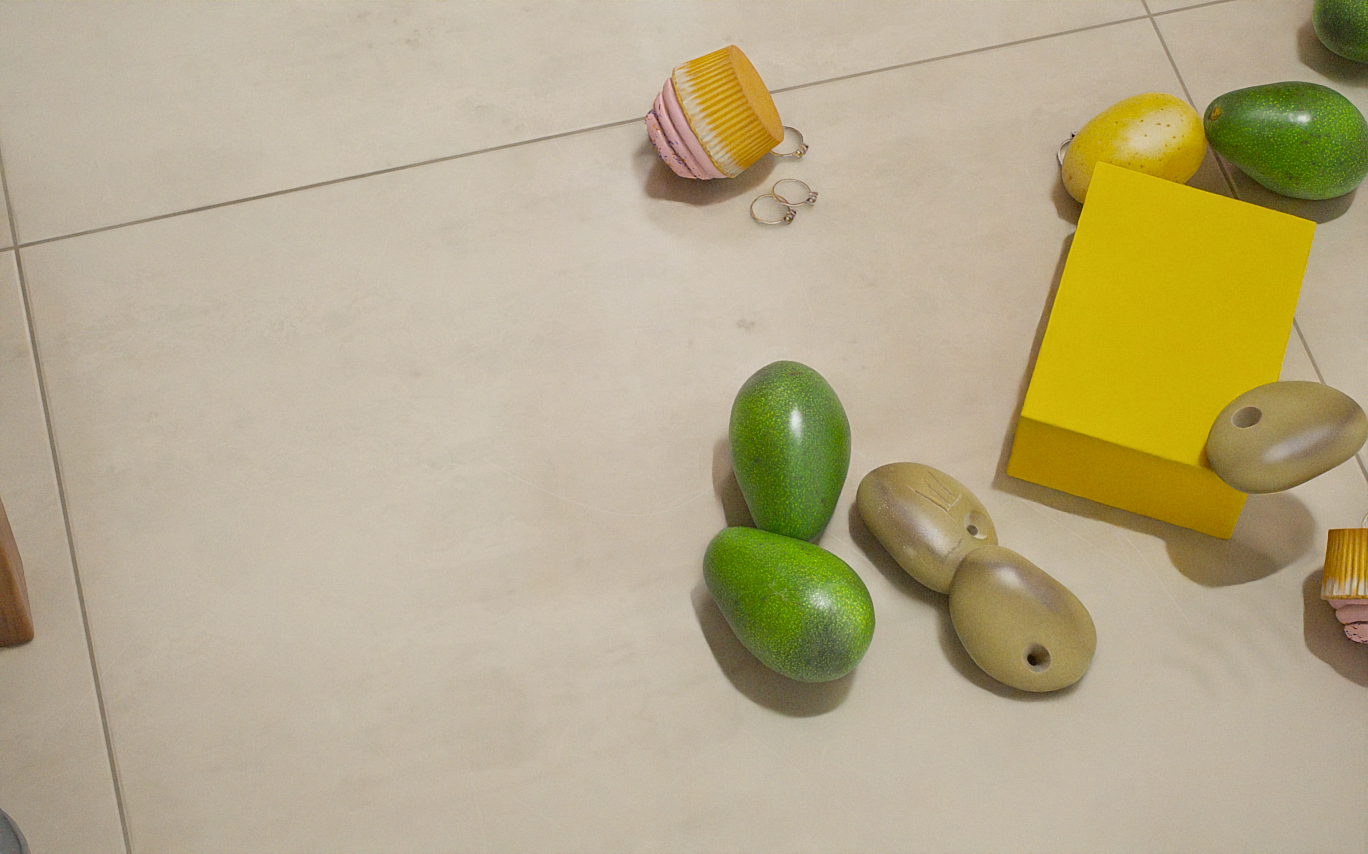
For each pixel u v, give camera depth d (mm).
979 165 1404
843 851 1203
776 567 1214
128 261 1356
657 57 1434
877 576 1276
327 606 1259
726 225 1379
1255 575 1282
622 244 1371
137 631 1249
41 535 1273
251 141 1397
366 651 1247
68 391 1315
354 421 1311
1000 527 1292
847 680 1247
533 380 1327
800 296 1357
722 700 1240
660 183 1391
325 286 1352
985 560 1237
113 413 1309
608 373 1330
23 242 1360
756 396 1262
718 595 1234
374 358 1330
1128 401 1265
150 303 1343
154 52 1425
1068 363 1274
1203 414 1262
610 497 1294
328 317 1342
